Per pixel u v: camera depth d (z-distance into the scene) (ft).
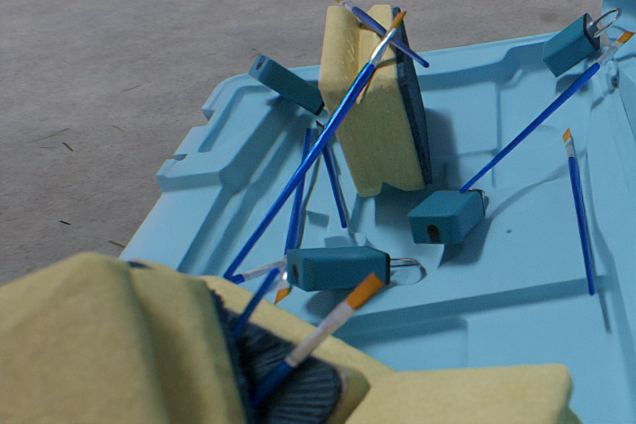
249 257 1.428
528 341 1.147
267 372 0.853
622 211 1.232
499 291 1.197
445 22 2.529
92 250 1.648
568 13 2.459
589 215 1.328
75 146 2.044
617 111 1.507
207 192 1.502
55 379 0.670
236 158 1.555
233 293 1.049
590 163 1.369
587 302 1.201
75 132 2.110
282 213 1.540
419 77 1.788
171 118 2.135
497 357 1.128
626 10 1.794
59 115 2.202
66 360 0.674
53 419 0.660
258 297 0.847
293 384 0.840
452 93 1.792
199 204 1.468
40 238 1.705
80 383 0.666
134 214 1.748
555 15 2.460
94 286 0.698
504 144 1.616
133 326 0.696
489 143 1.575
